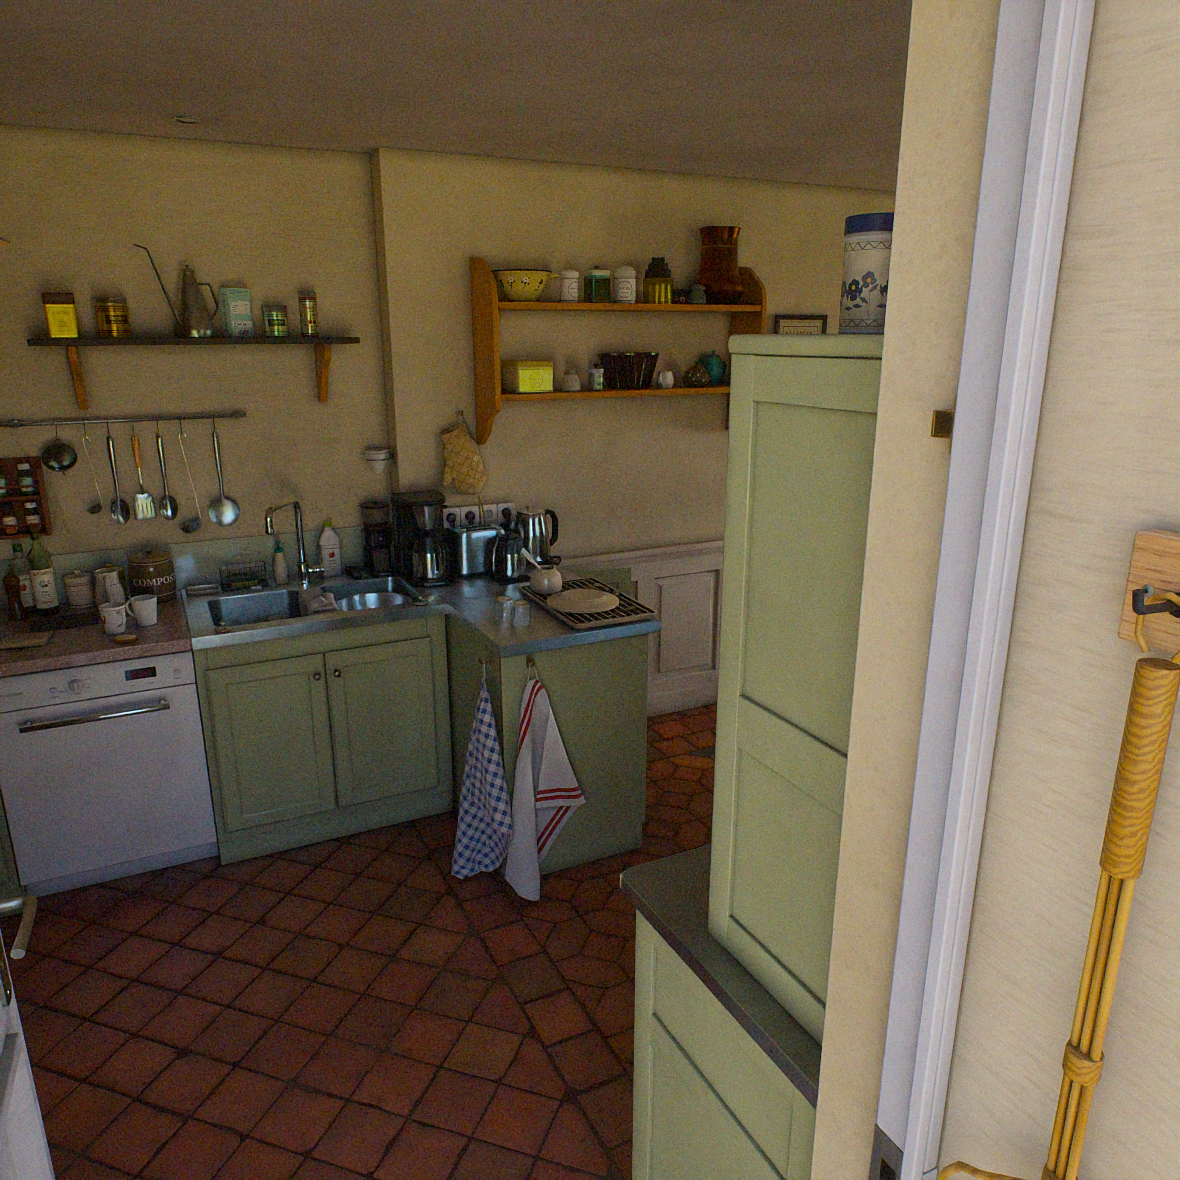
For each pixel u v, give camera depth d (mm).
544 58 2197
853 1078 884
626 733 3116
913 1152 770
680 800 3605
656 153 3356
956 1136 767
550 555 3780
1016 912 680
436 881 3074
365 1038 2389
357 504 3657
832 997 898
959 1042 750
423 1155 2046
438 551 3445
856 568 892
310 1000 2525
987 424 625
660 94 2531
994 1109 725
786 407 957
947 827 688
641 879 1357
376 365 3553
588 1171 2007
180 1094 2212
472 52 2148
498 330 3354
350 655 3149
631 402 3939
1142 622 534
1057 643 620
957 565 664
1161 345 532
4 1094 1151
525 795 2882
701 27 1979
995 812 686
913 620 737
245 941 2772
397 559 3566
